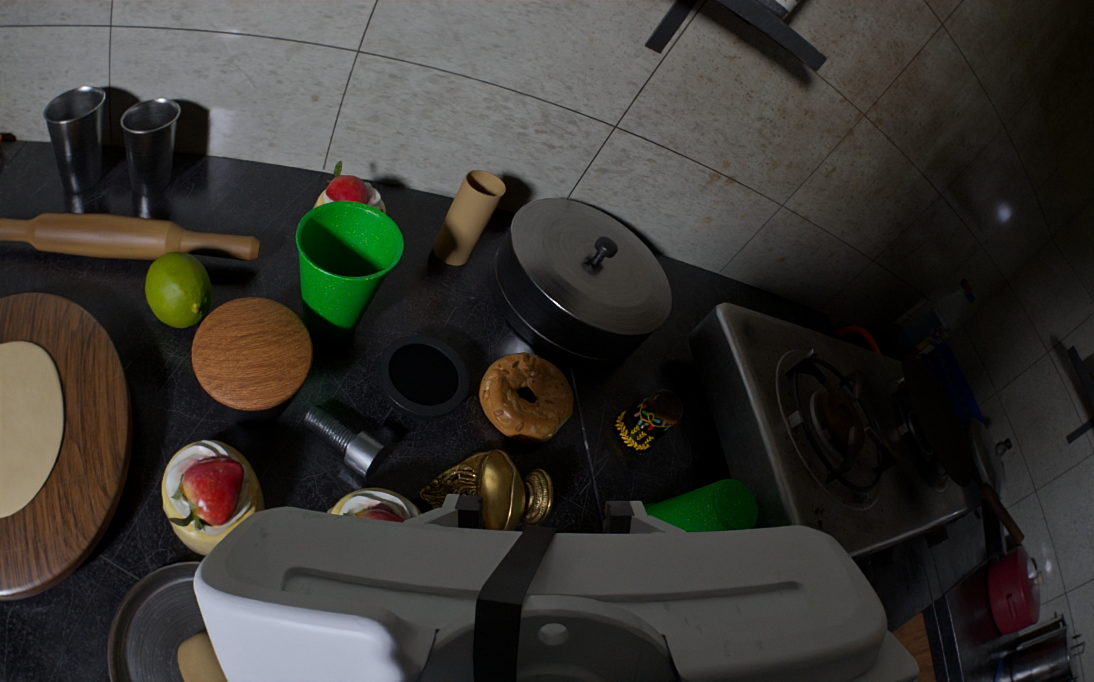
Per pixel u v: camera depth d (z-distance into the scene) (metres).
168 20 0.317
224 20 0.344
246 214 0.452
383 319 0.465
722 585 0.129
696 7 0.428
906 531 0.517
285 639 0.090
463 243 0.520
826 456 0.509
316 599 0.097
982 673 0.588
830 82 0.509
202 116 0.427
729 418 0.530
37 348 0.239
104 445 0.247
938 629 0.643
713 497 0.386
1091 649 0.537
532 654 0.100
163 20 0.314
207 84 0.397
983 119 0.537
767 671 0.094
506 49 0.456
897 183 0.662
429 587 0.126
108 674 0.189
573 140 0.568
